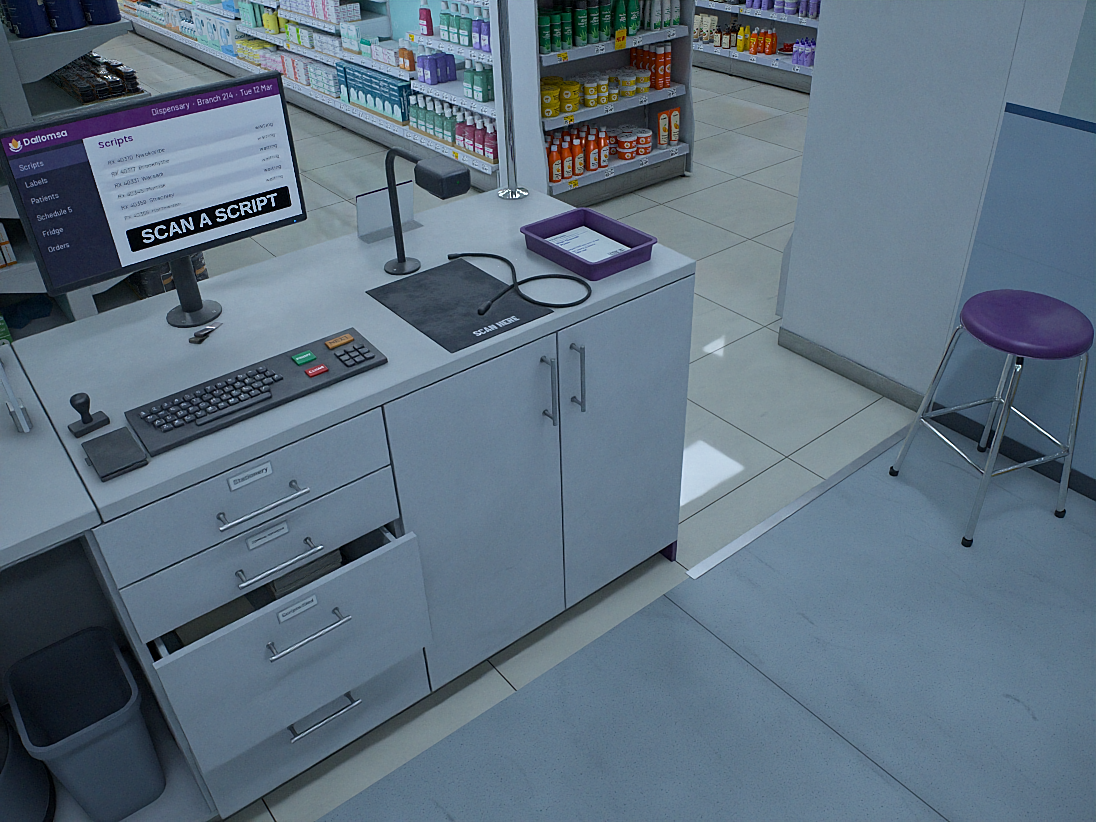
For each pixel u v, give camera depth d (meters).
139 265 1.593
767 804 1.841
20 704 1.631
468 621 1.957
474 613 1.958
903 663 2.132
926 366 2.904
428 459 1.668
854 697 2.056
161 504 1.350
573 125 4.588
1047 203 2.386
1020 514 2.557
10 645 1.890
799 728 1.993
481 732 2.013
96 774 1.619
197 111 1.540
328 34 6.056
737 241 4.191
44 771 1.770
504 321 1.707
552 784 1.898
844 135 2.821
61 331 1.738
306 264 1.956
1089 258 2.350
